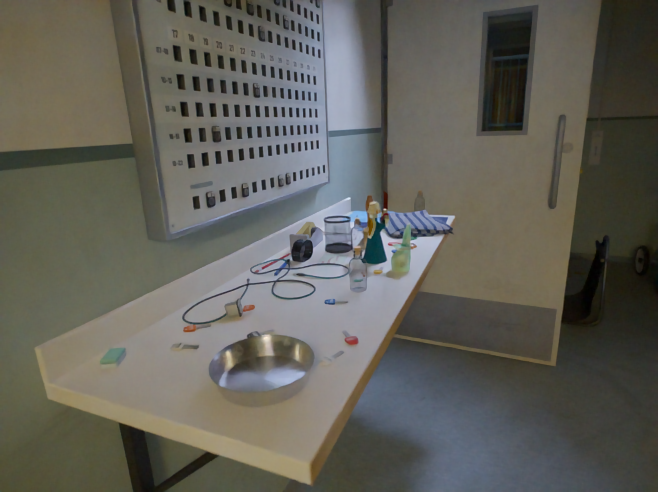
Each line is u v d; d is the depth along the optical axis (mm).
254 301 904
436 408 1897
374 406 1927
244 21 965
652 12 3154
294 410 550
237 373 618
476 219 2142
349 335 734
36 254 614
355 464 1602
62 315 658
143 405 572
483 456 1616
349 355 677
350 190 1831
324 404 560
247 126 1006
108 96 705
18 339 600
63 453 676
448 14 1951
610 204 3590
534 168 1969
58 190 638
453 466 1575
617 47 3291
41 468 645
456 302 2303
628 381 2035
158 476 877
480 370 2172
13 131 575
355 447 1686
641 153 3411
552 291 2079
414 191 2240
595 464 1558
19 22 572
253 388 580
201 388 605
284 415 541
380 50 2087
